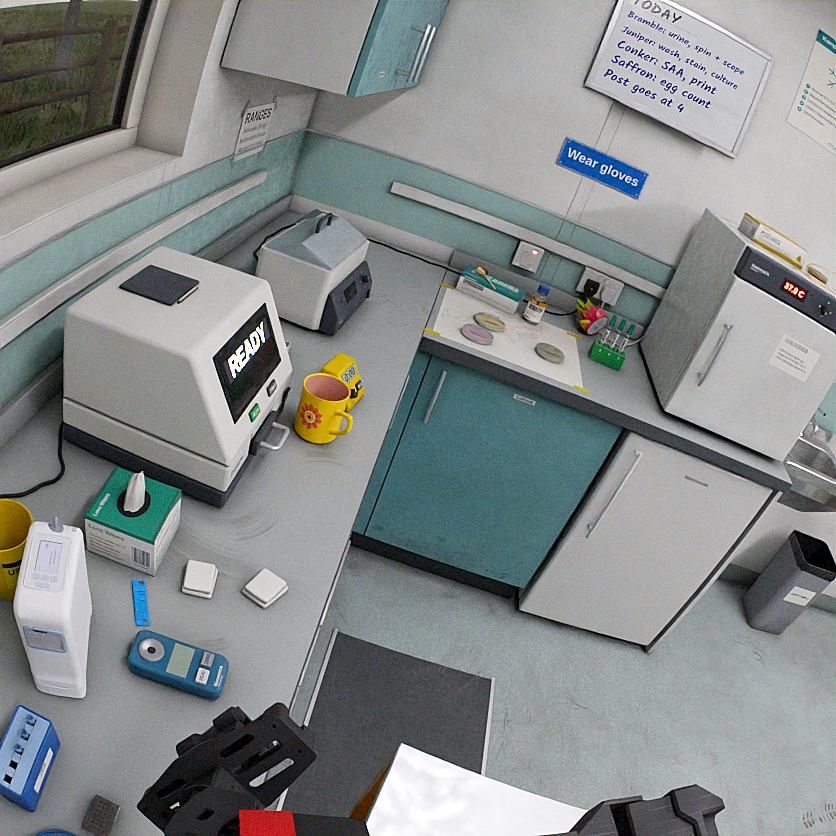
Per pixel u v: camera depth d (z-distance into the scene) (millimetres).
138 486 798
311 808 1391
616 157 1901
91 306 827
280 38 1121
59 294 922
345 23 1092
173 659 695
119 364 839
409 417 1847
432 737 1691
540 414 1778
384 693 1773
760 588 2534
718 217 1744
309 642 822
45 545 592
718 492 1798
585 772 1713
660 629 2135
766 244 1616
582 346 1979
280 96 1616
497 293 1973
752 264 1481
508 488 1924
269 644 797
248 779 365
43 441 928
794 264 1628
